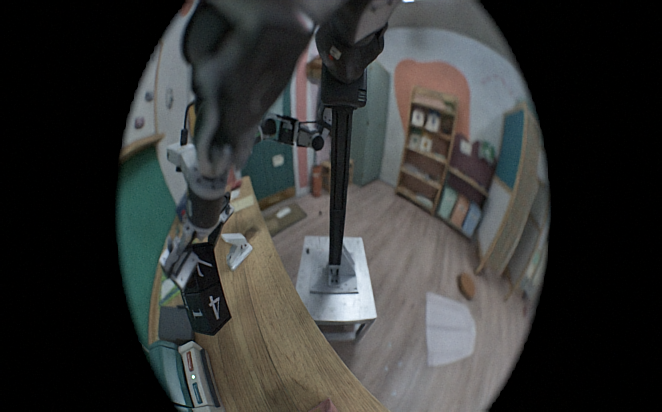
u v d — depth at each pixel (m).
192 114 0.606
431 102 1.519
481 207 1.230
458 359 0.400
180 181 0.499
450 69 0.985
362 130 2.111
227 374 0.113
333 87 0.243
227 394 0.080
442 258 1.236
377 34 0.111
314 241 0.803
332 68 0.172
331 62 0.152
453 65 0.902
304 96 1.571
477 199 1.282
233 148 0.077
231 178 1.277
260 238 0.418
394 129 2.319
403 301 0.935
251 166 1.441
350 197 2.254
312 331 0.230
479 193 1.229
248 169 1.420
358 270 0.659
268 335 0.207
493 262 0.670
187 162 0.081
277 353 0.184
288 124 0.414
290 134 0.440
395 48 1.568
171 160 0.063
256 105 0.064
